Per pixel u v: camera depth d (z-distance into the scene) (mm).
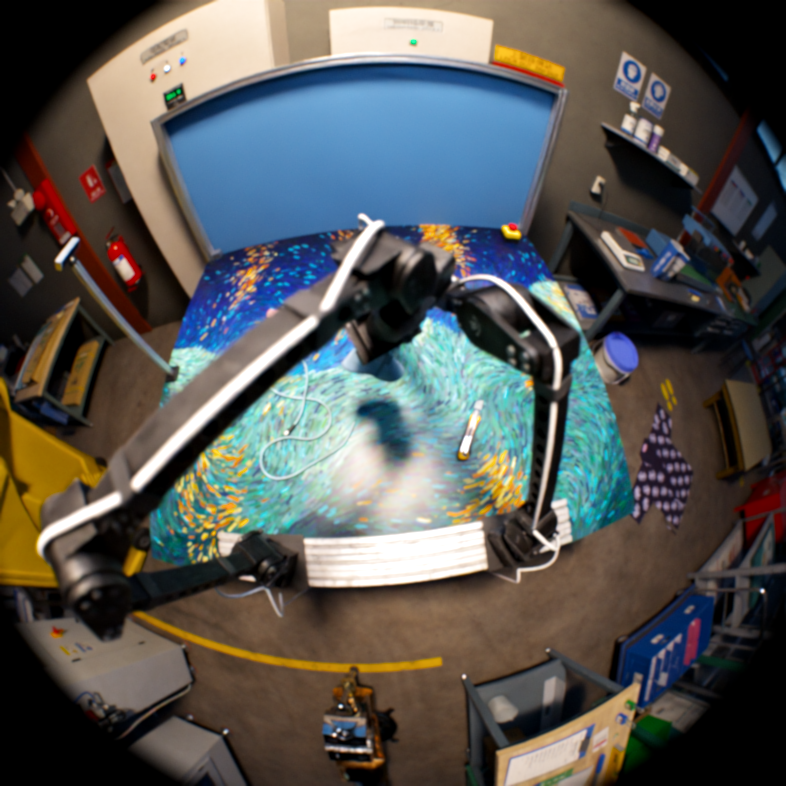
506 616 1080
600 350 1673
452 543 585
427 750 567
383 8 274
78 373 1380
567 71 510
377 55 414
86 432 1412
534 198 980
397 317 332
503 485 682
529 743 241
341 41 409
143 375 1681
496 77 493
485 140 767
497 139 756
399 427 751
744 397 1151
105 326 1635
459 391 799
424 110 656
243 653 901
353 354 548
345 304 222
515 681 731
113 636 69
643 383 1716
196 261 1157
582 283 1916
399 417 763
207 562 286
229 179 776
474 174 920
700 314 1445
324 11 300
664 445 1473
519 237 1095
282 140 694
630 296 1921
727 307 1216
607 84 482
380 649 1007
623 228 1301
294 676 870
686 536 1112
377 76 513
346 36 389
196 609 991
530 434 743
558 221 1494
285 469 693
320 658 956
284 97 528
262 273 1017
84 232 797
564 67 493
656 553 1113
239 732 498
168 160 551
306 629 1041
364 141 765
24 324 937
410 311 300
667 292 1089
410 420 760
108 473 111
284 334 190
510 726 545
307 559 559
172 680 497
